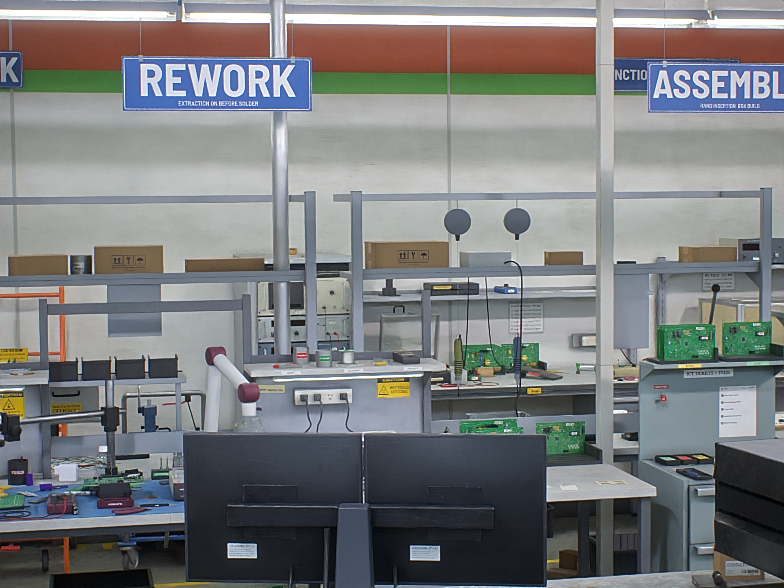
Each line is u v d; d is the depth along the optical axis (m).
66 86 8.162
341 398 5.613
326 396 5.625
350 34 8.467
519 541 3.015
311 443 3.057
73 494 4.991
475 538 3.019
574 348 8.863
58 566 7.830
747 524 3.321
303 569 3.067
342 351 5.543
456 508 2.978
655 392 5.625
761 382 5.712
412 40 8.543
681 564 5.259
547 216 8.777
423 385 5.732
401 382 5.735
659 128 8.887
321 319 7.847
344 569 2.951
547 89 8.727
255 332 7.740
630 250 8.897
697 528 5.228
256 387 5.202
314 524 3.006
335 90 8.470
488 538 3.020
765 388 5.717
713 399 5.676
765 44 8.991
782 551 3.161
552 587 3.706
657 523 5.470
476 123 8.653
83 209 8.224
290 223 8.466
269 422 5.640
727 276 9.030
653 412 5.628
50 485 5.231
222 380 8.442
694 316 9.008
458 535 3.021
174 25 8.261
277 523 3.012
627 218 8.881
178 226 8.337
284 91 5.586
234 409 8.466
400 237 8.603
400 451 3.034
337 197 6.072
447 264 5.907
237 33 8.336
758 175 9.037
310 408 5.669
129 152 8.256
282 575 3.081
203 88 5.524
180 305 5.531
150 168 8.285
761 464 3.253
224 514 3.065
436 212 8.637
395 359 5.606
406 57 8.542
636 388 8.185
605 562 5.919
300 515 3.007
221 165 8.365
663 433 5.642
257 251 8.437
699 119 8.936
